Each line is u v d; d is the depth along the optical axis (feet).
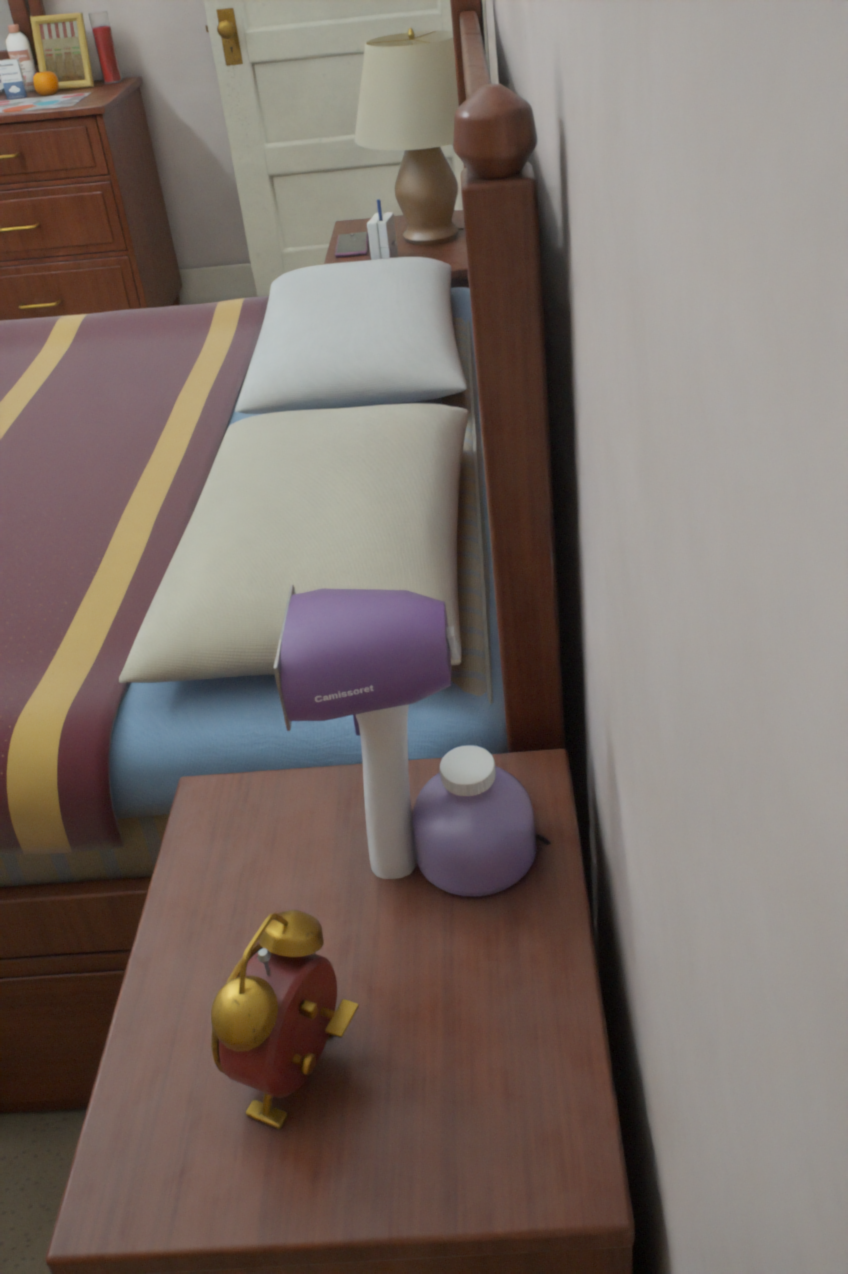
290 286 6.923
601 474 2.548
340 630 2.832
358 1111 2.673
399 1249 2.427
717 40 1.076
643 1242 3.108
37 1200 4.506
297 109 11.897
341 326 6.191
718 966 1.498
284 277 7.210
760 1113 1.291
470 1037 2.813
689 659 1.533
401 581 4.086
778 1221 1.238
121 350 7.244
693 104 1.211
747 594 1.140
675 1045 2.032
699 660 1.454
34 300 11.790
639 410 1.831
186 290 13.403
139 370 6.926
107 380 6.833
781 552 0.990
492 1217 2.441
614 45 1.780
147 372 6.887
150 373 6.869
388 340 6.040
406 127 7.783
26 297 11.773
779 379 0.950
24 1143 4.715
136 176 11.843
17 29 11.600
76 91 11.645
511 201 2.877
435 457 4.913
